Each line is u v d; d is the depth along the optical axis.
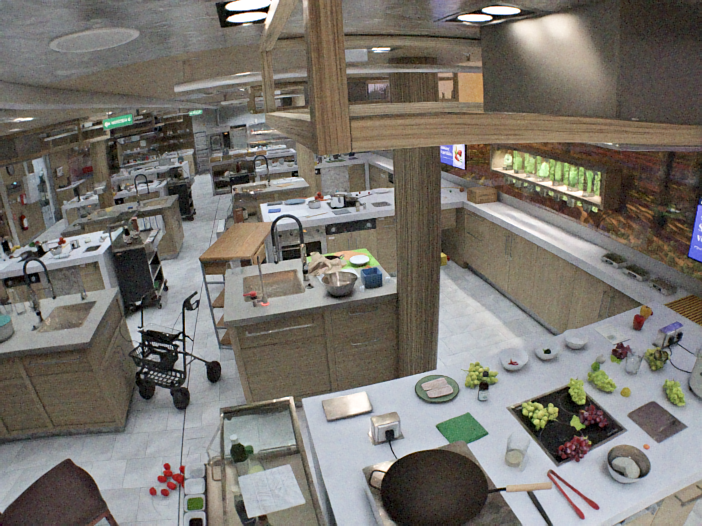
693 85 0.813
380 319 3.042
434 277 2.830
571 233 3.858
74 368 2.543
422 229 2.674
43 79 1.116
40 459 2.469
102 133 6.322
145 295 3.297
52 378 2.506
